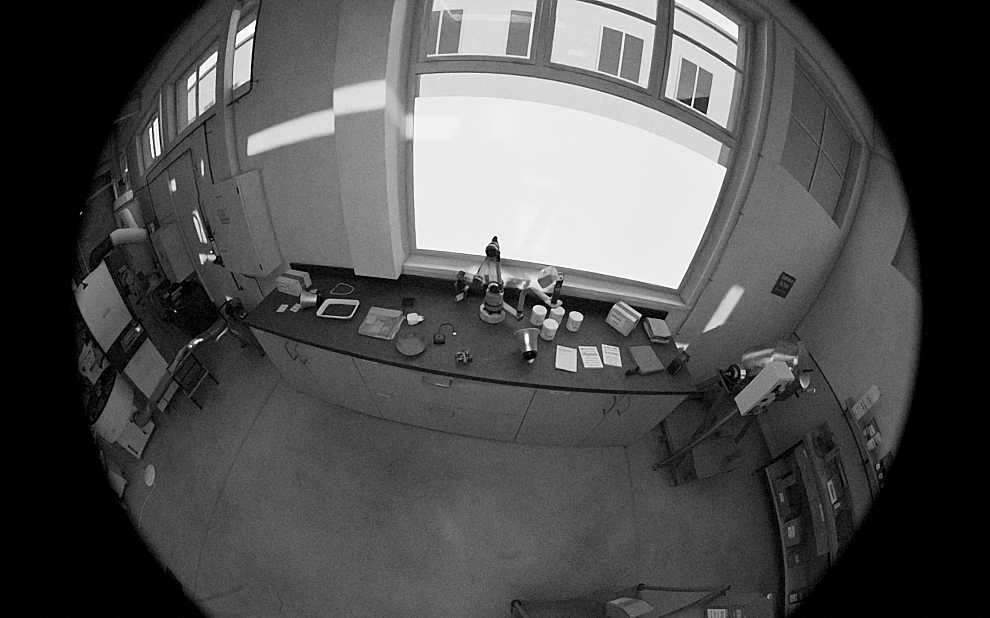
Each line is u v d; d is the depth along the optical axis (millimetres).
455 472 1478
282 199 1212
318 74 735
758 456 1384
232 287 1804
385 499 1240
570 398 1185
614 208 1276
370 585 745
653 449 1645
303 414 1569
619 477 1478
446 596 789
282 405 1568
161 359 943
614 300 1504
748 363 1128
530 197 1302
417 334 1219
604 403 1203
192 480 672
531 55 795
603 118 975
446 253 1549
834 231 739
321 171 1111
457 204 1363
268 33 439
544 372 1140
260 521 789
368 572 814
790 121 558
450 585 854
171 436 792
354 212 1157
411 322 1285
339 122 849
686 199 1152
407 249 1504
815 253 932
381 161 987
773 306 1332
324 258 1497
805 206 775
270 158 1020
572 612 649
